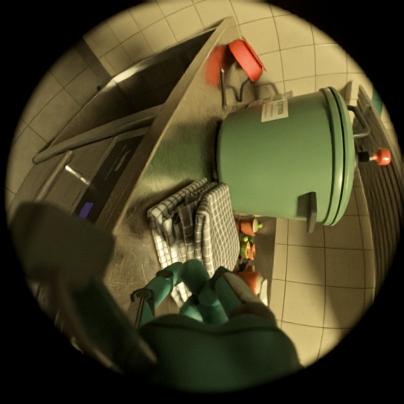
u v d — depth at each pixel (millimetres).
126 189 202
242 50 470
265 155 322
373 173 597
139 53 837
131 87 1032
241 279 116
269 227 789
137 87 1025
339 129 255
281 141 307
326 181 282
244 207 406
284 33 623
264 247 751
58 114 813
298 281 647
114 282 171
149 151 227
